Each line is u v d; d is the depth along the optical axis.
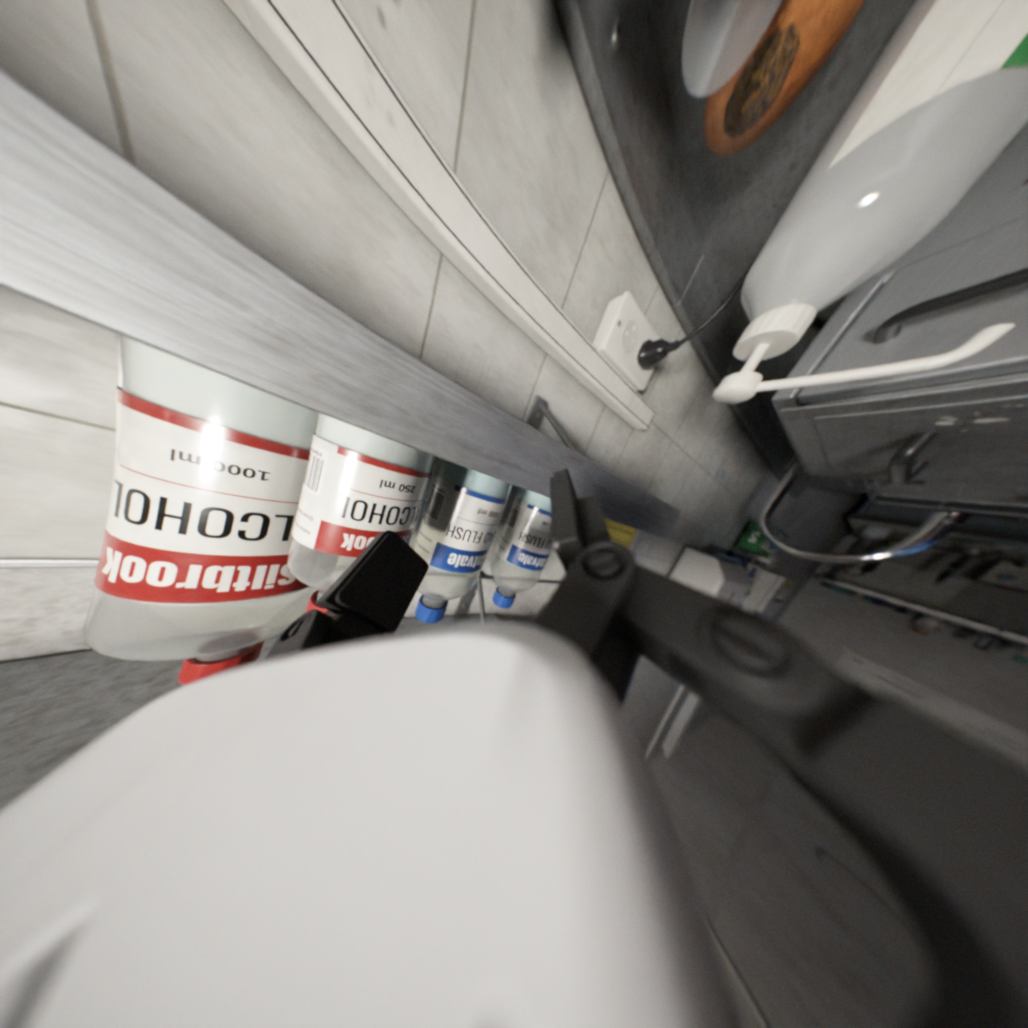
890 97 0.206
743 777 1.815
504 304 0.274
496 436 0.115
